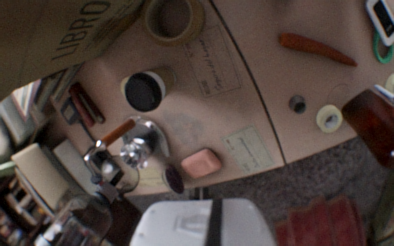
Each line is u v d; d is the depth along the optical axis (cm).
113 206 193.4
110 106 41.9
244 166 40.1
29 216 106.0
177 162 45.1
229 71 30.4
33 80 19.1
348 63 21.8
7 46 8.4
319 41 23.2
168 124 39.7
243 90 31.5
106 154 50.8
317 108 28.9
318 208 121.0
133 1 21.3
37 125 43.9
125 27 29.2
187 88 34.2
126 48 33.1
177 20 28.1
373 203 120.7
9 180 98.5
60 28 14.7
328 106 27.5
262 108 32.2
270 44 26.2
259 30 25.6
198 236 9.3
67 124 52.5
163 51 31.6
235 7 24.7
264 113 32.6
